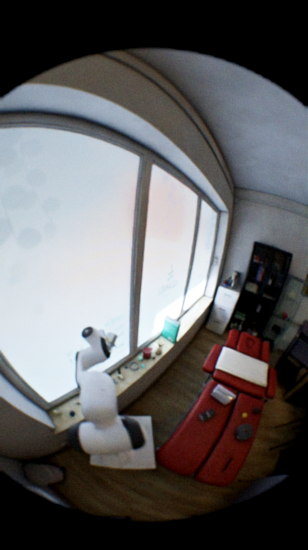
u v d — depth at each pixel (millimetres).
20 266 371
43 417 403
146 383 1336
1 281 316
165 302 1410
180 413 1146
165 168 745
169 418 1088
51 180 338
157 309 1323
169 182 853
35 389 483
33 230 371
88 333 547
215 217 1966
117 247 728
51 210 397
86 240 573
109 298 802
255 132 419
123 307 927
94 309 736
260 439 487
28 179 265
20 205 290
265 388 801
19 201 280
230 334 1654
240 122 388
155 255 1020
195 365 1877
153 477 350
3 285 326
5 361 332
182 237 1262
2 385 244
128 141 455
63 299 568
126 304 942
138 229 766
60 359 619
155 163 665
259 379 909
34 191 308
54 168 319
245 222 2114
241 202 2023
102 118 259
